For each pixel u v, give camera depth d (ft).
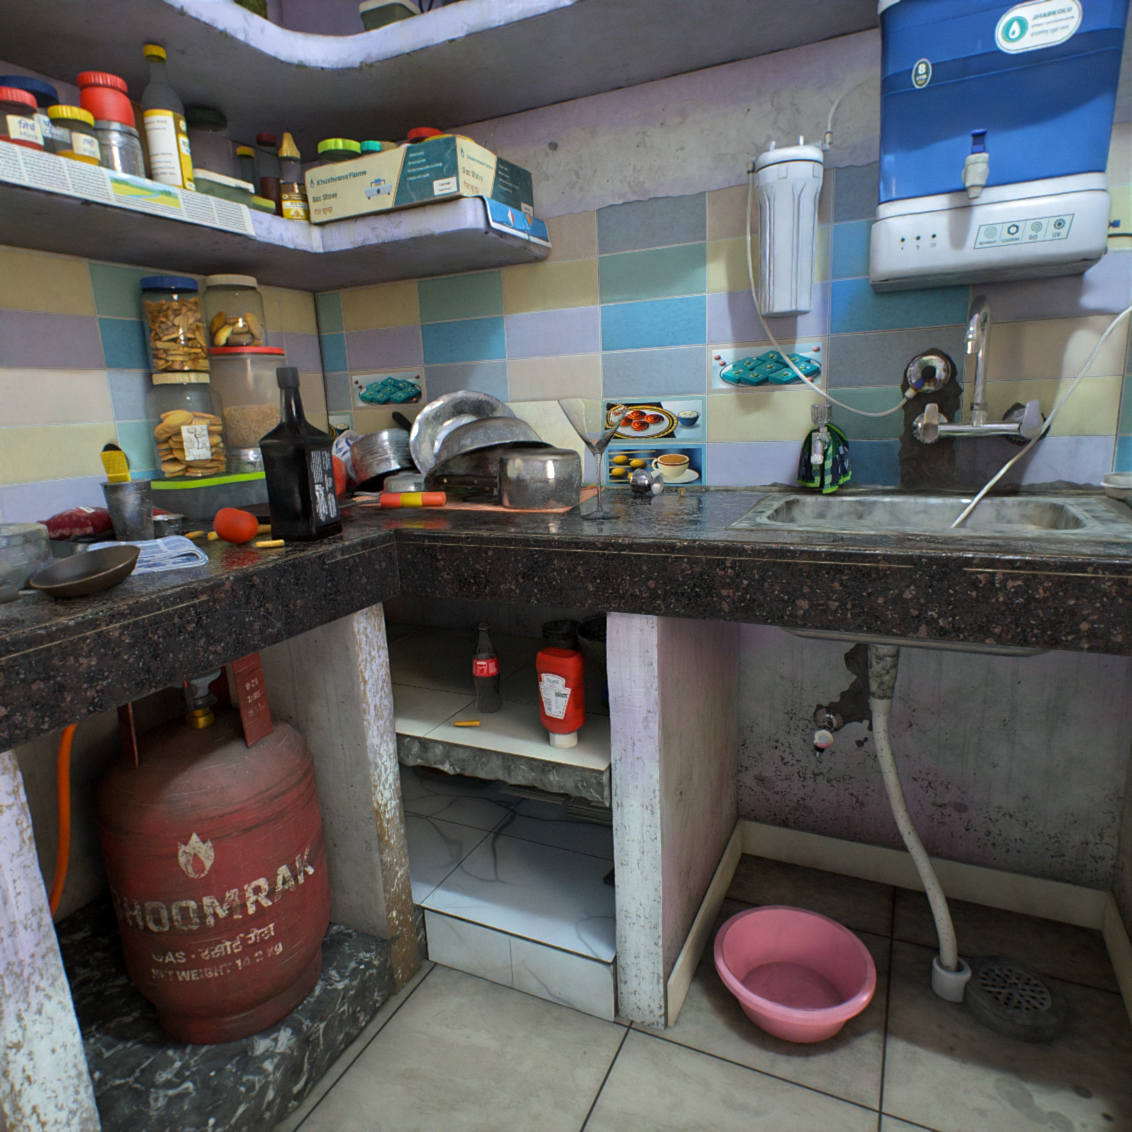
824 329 4.714
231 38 4.160
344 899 4.527
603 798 3.963
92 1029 3.878
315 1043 3.903
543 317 5.506
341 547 3.773
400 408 6.242
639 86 4.900
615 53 4.489
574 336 5.435
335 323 6.325
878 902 5.144
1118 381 4.135
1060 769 4.716
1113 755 4.573
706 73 4.713
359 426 6.456
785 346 4.833
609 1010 4.251
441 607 6.553
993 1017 4.072
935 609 3.047
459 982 4.602
